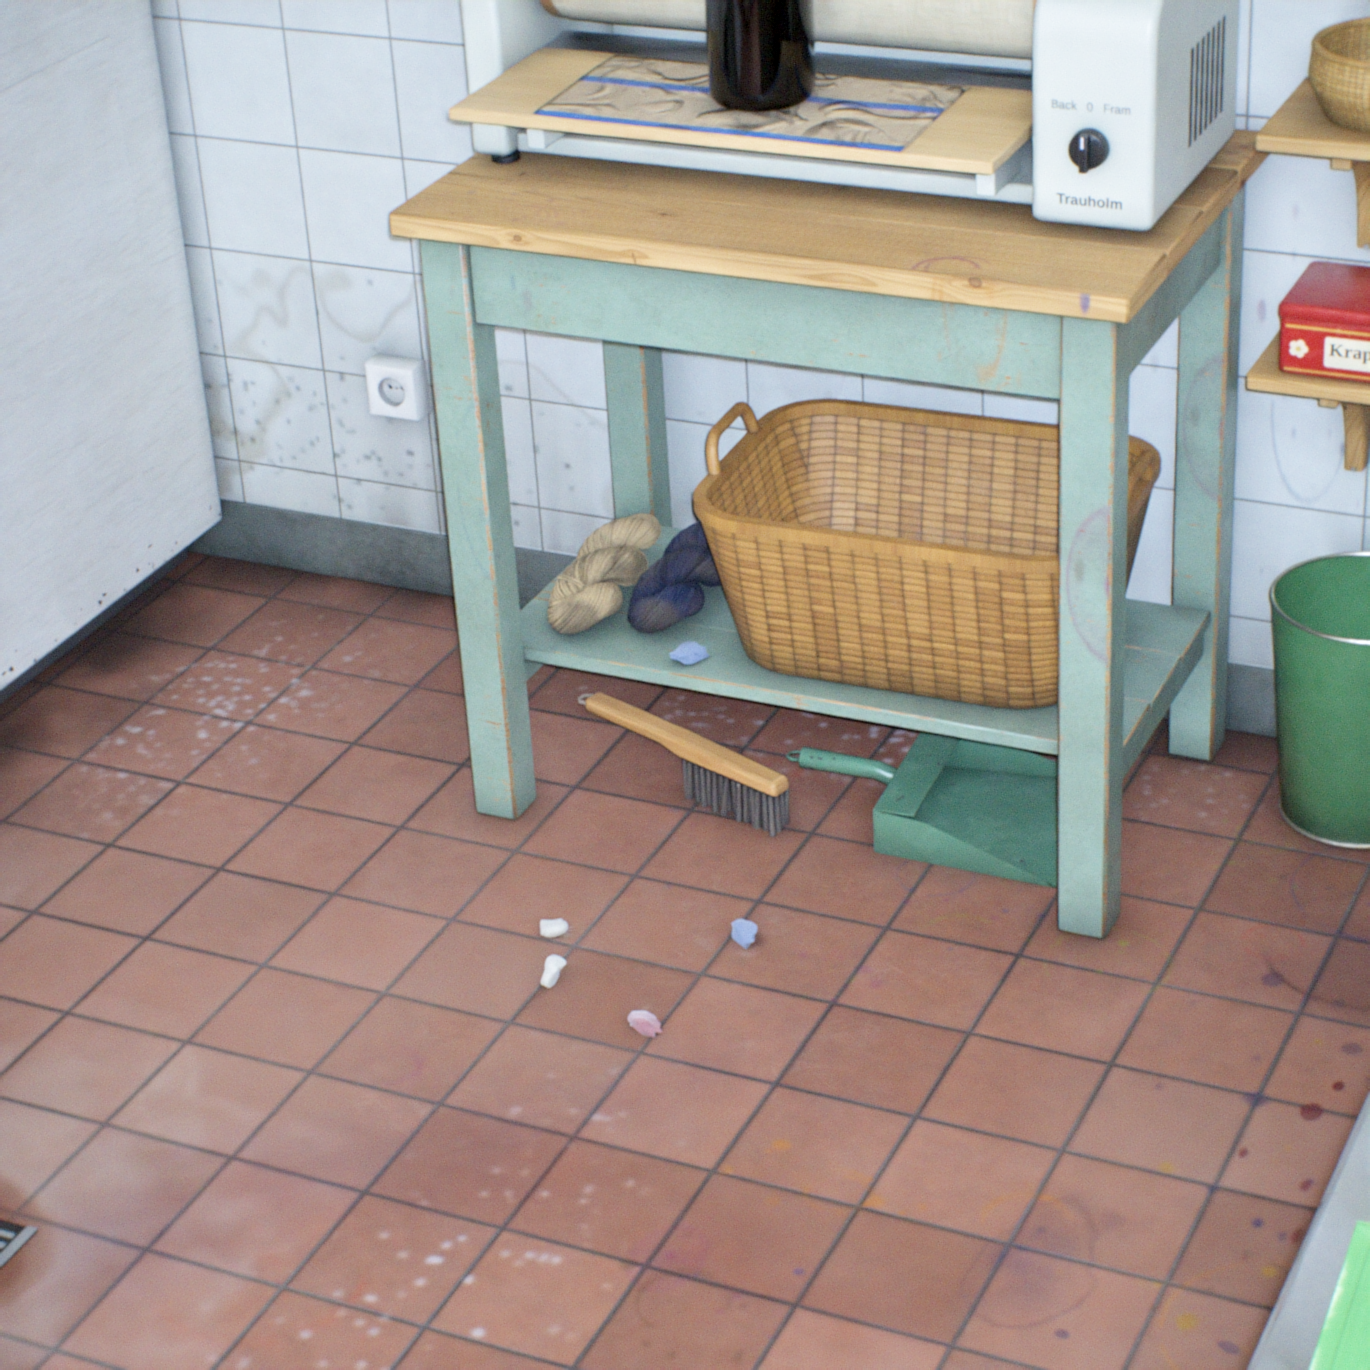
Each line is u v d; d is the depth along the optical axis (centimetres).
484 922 337.3
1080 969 323.1
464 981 327.5
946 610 325.7
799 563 329.5
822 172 316.4
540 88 319.3
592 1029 318.5
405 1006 324.1
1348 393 318.1
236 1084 313.6
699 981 325.1
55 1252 291.6
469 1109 307.7
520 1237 289.7
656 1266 285.0
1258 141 309.7
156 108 386.0
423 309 387.1
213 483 411.9
